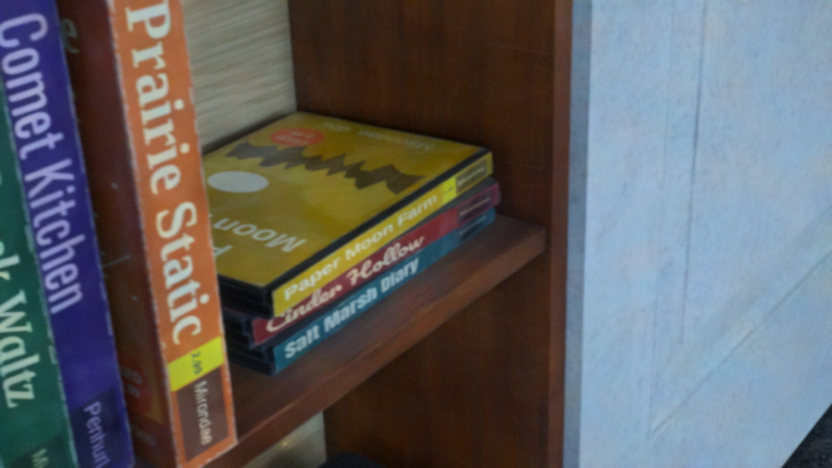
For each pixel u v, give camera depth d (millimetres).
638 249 868
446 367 735
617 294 858
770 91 1016
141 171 399
